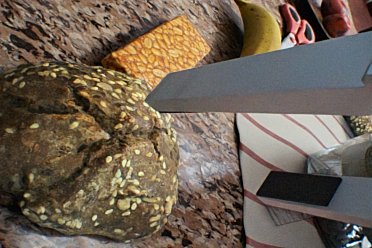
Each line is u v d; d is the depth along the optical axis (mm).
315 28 749
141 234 228
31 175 189
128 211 218
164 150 236
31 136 190
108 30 308
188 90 132
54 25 268
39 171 191
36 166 190
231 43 453
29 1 261
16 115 193
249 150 374
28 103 199
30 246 192
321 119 555
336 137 570
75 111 200
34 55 245
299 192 166
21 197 192
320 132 532
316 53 103
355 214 146
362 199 149
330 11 798
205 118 351
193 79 136
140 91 238
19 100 200
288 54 111
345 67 92
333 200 156
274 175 181
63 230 203
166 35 333
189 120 333
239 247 309
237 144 370
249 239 317
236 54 450
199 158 321
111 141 206
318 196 159
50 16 269
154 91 148
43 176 192
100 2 315
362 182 154
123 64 279
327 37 697
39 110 199
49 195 193
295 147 455
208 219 297
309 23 733
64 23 276
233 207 326
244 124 393
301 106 102
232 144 364
